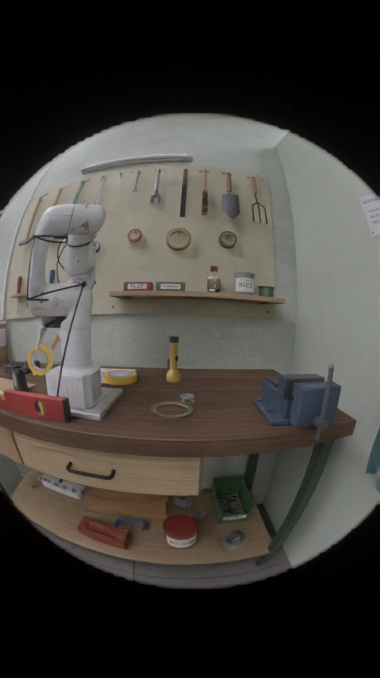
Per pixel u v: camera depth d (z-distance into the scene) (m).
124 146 0.785
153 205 0.862
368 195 0.323
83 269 0.549
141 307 0.928
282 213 0.922
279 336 1.008
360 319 0.553
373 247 0.430
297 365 0.981
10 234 0.803
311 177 0.637
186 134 0.798
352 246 0.536
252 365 1.018
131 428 0.434
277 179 0.887
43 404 0.401
